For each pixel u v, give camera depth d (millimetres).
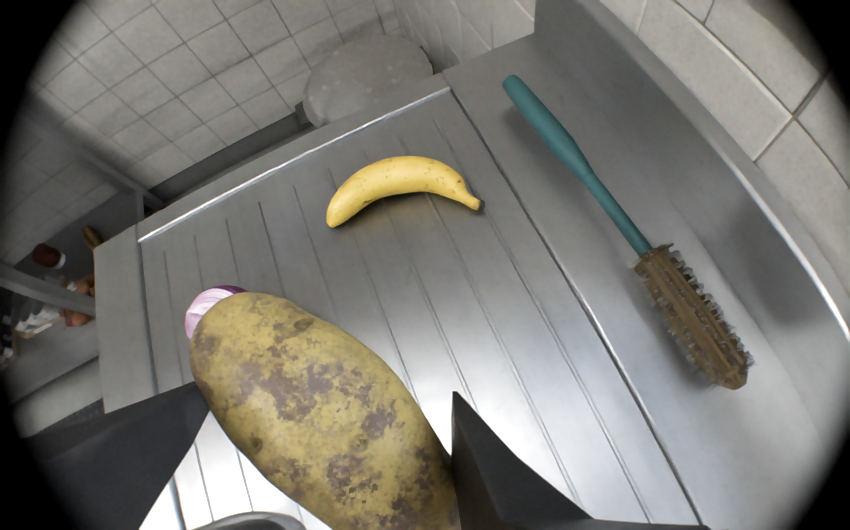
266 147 1633
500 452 85
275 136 1602
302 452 93
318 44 1324
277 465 94
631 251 344
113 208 1427
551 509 65
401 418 103
